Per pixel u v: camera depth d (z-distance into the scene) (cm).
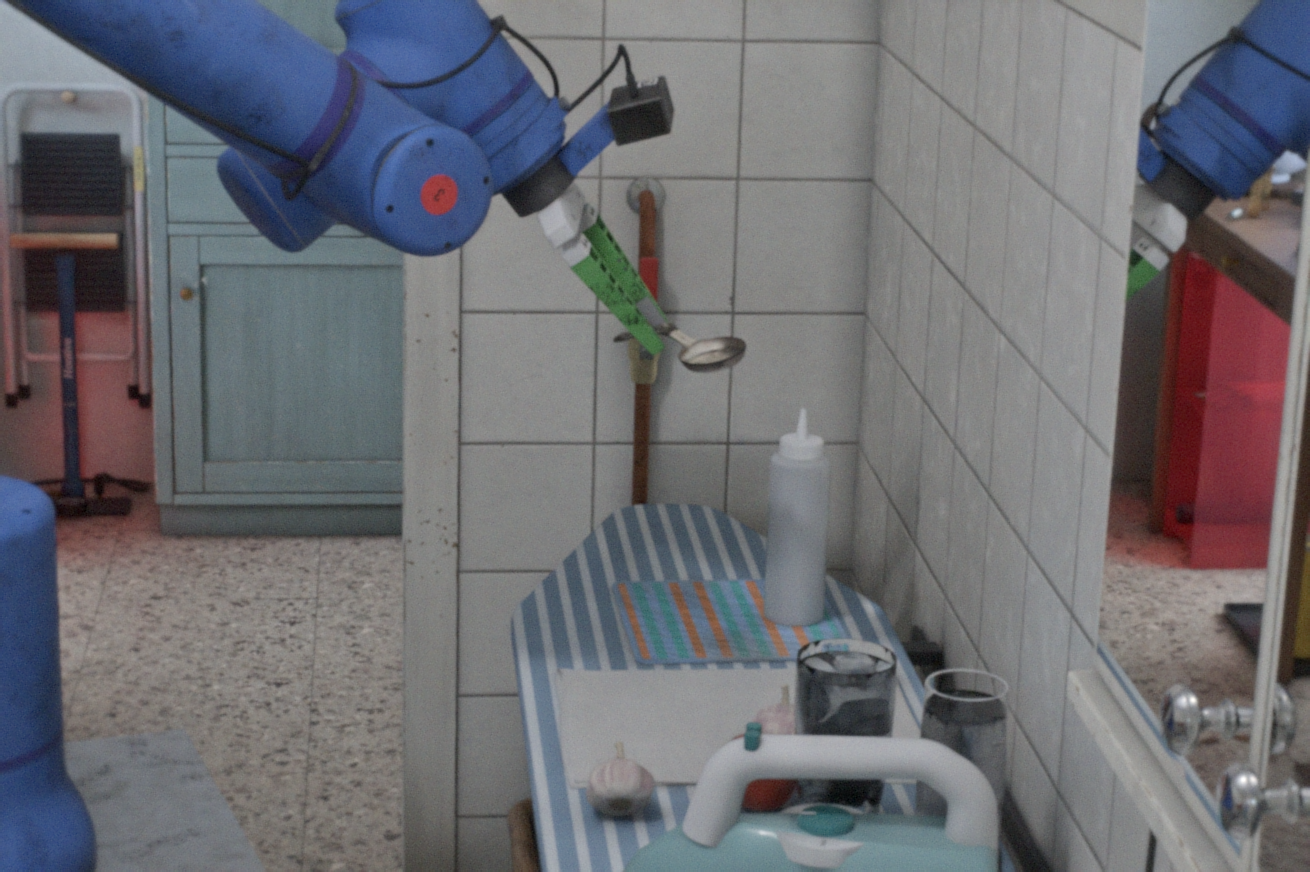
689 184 296.1
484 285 297.1
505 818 315.7
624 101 219.5
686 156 295.2
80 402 570.1
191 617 500.4
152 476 576.3
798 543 252.3
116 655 481.3
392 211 199.9
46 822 193.5
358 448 538.2
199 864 201.3
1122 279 197.7
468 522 304.8
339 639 491.9
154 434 532.8
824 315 301.9
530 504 304.9
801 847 193.2
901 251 280.7
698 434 304.5
